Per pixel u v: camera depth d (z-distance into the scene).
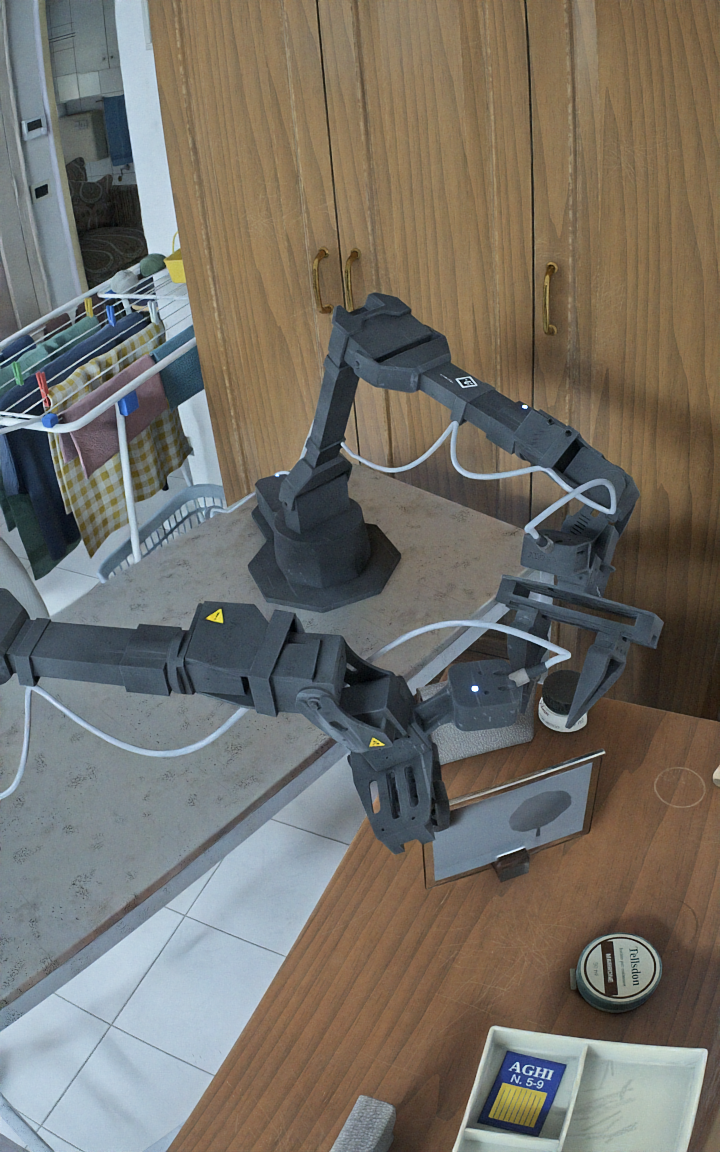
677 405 1.409
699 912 0.739
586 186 1.266
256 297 1.625
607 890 0.774
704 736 0.919
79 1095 1.336
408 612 1.166
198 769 0.964
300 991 0.712
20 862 0.859
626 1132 0.511
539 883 0.790
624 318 1.362
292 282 1.576
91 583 2.683
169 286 2.411
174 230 2.294
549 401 1.504
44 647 0.617
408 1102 0.615
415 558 1.263
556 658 0.627
